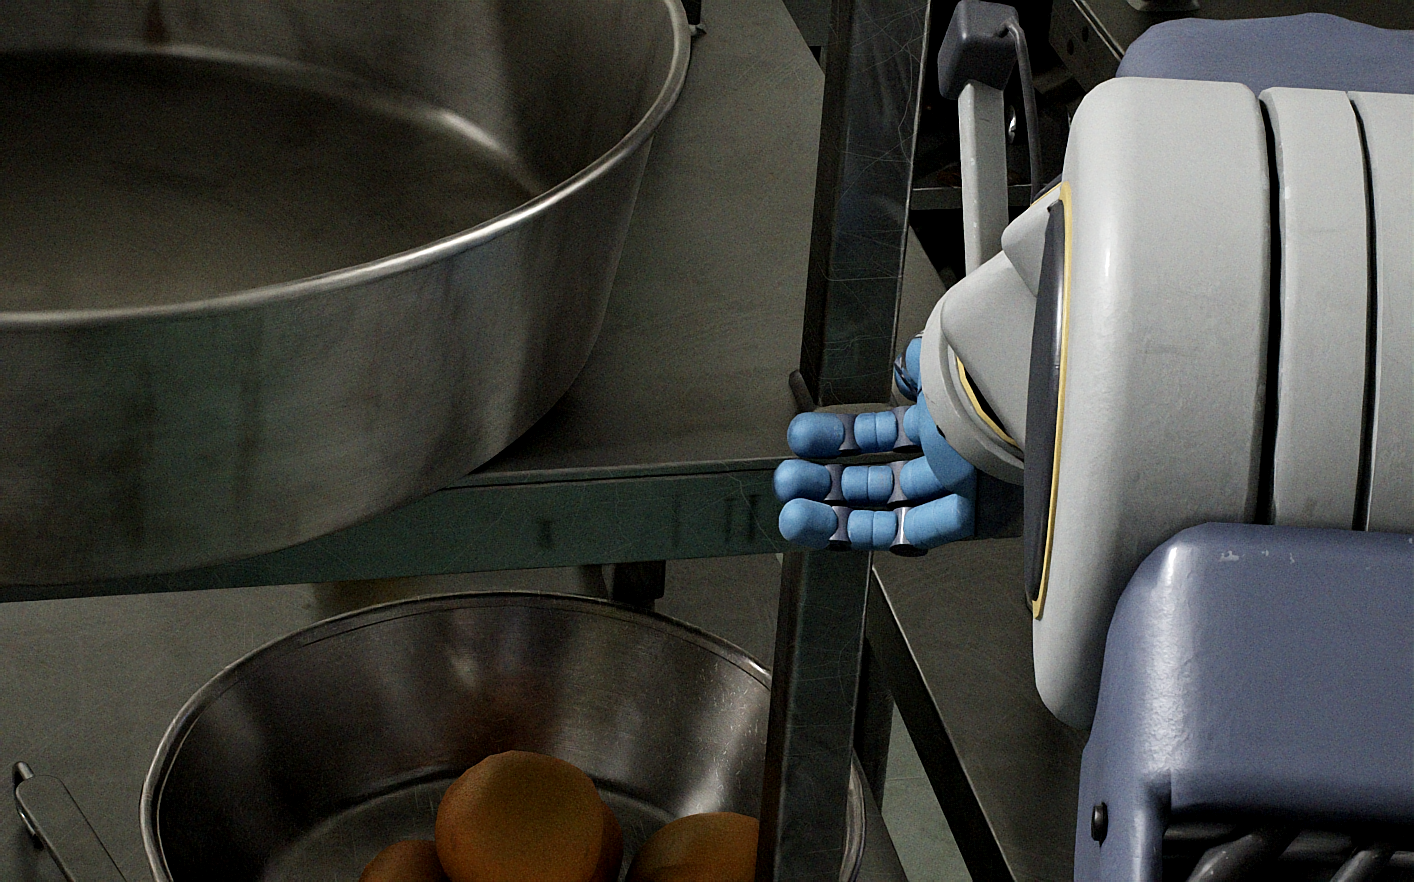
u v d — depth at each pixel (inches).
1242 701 15.23
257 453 35.50
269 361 34.61
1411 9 57.26
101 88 48.37
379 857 51.62
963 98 32.61
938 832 111.48
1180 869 16.02
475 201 45.75
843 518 37.51
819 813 44.70
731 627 62.71
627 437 40.12
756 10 53.10
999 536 41.39
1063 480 16.01
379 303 35.02
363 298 34.78
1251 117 16.49
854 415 38.03
